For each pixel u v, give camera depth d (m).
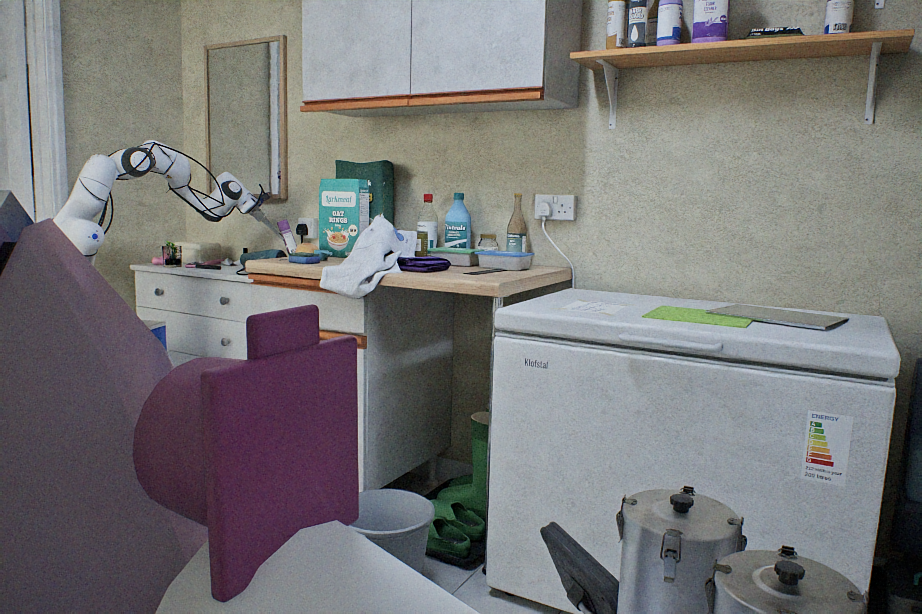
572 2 2.222
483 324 2.642
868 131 1.948
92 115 2.910
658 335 1.649
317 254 2.347
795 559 0.821
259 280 2.411
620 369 1.710
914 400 1.778
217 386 0.086
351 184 2.526
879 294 1.984
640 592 0.917
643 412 1.694
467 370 2.702
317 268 2.236
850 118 1.966
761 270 2.135
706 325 1.682
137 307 3.049
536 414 1.839
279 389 0.096
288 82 2.967
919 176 1.900
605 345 1.743
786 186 2.071
